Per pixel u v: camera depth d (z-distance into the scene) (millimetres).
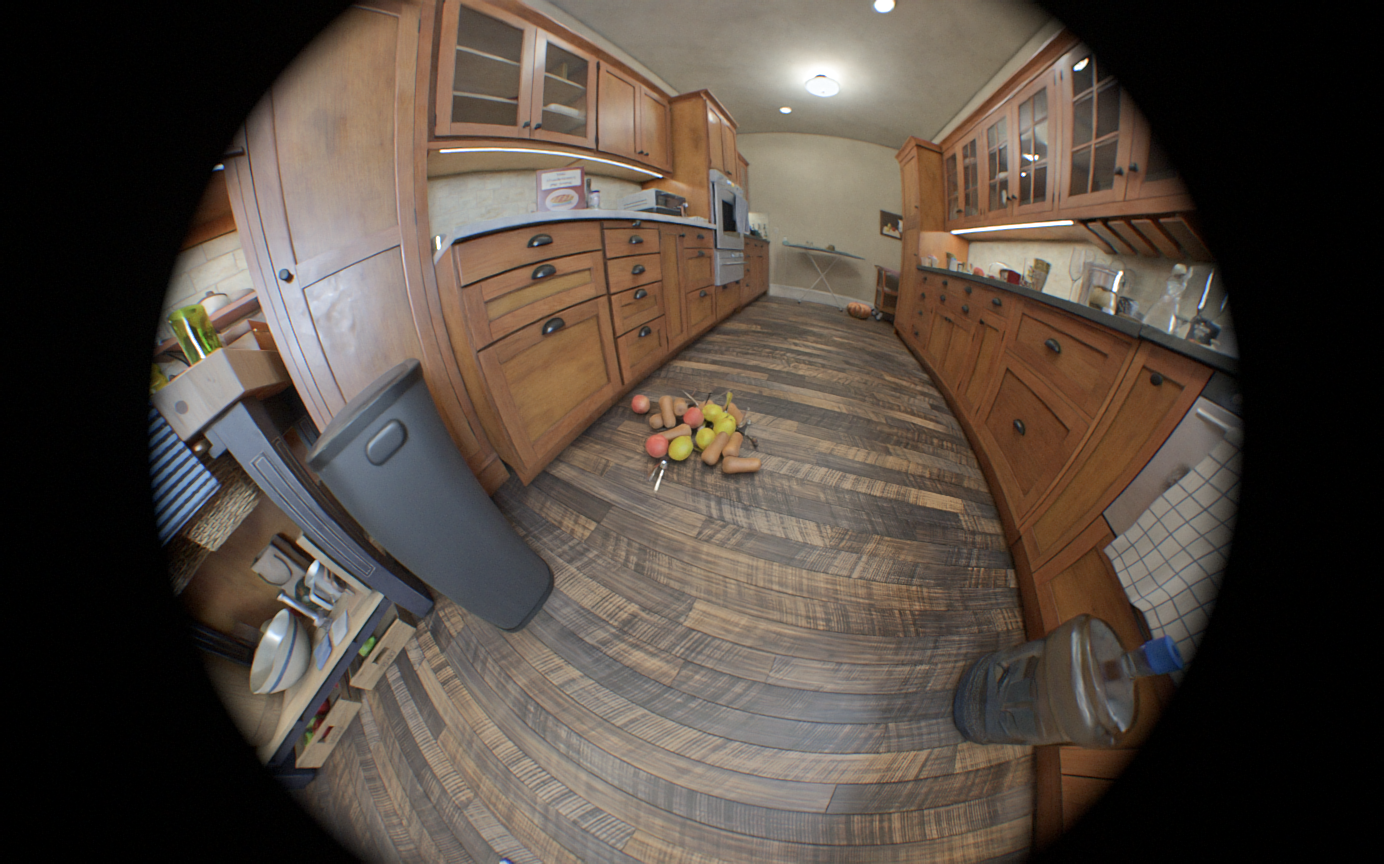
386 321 315
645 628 513
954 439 963
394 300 318
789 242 3188
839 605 513
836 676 354
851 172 1981
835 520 731
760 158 2393
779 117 1507
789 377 1482
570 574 622
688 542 718
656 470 950
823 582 577
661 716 320
